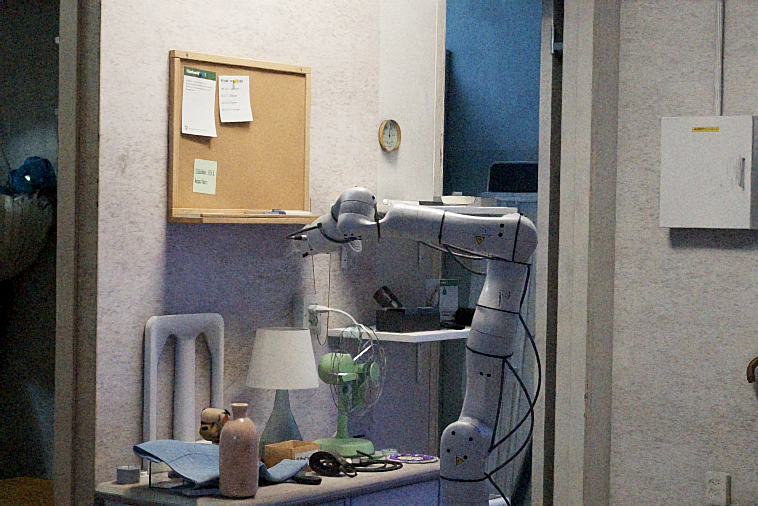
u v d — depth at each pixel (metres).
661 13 5.213
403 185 4.359
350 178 4.172
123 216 3.529
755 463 5.046
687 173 5.062
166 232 3.638
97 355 3.480
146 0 3.565
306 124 3.997
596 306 5.231
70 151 3.496
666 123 5.101
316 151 4.057
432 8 4.442
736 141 4.966
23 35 4.247
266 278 3.918
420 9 4.397
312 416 4.077
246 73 3.822
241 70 3.807
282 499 3.364
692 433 5.168
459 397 6.594
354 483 3.562
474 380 3.302
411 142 4.383
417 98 4.398
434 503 3.851
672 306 5.203
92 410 3.484
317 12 4.043
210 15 3.731
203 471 3.365
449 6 6.600
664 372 5.222
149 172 3.589
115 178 3.507
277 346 3.744
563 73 5.232
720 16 5.066
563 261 5.240
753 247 5.041
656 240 5.233
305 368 3.759
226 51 3.778
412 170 4.390
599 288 5.244
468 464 3.264
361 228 3.237
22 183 4.095
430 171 4.459
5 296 4.231
